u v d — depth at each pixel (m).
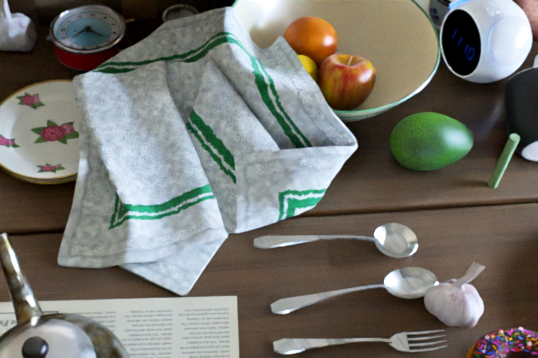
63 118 0.894
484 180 0.888
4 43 0.957
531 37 0.926
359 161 0.896
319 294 0.763
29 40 0.960
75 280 0.770
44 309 0.740
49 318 0.625
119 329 0.731
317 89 0.830
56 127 0.884
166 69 0.910
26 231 0.810
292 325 0.751
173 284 0.769
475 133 0.936
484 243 0.829
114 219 0.813
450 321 0.732
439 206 0.865
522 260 0.818
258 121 0.856
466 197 0.870
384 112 0.876
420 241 0.826
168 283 0.769
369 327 0.755
